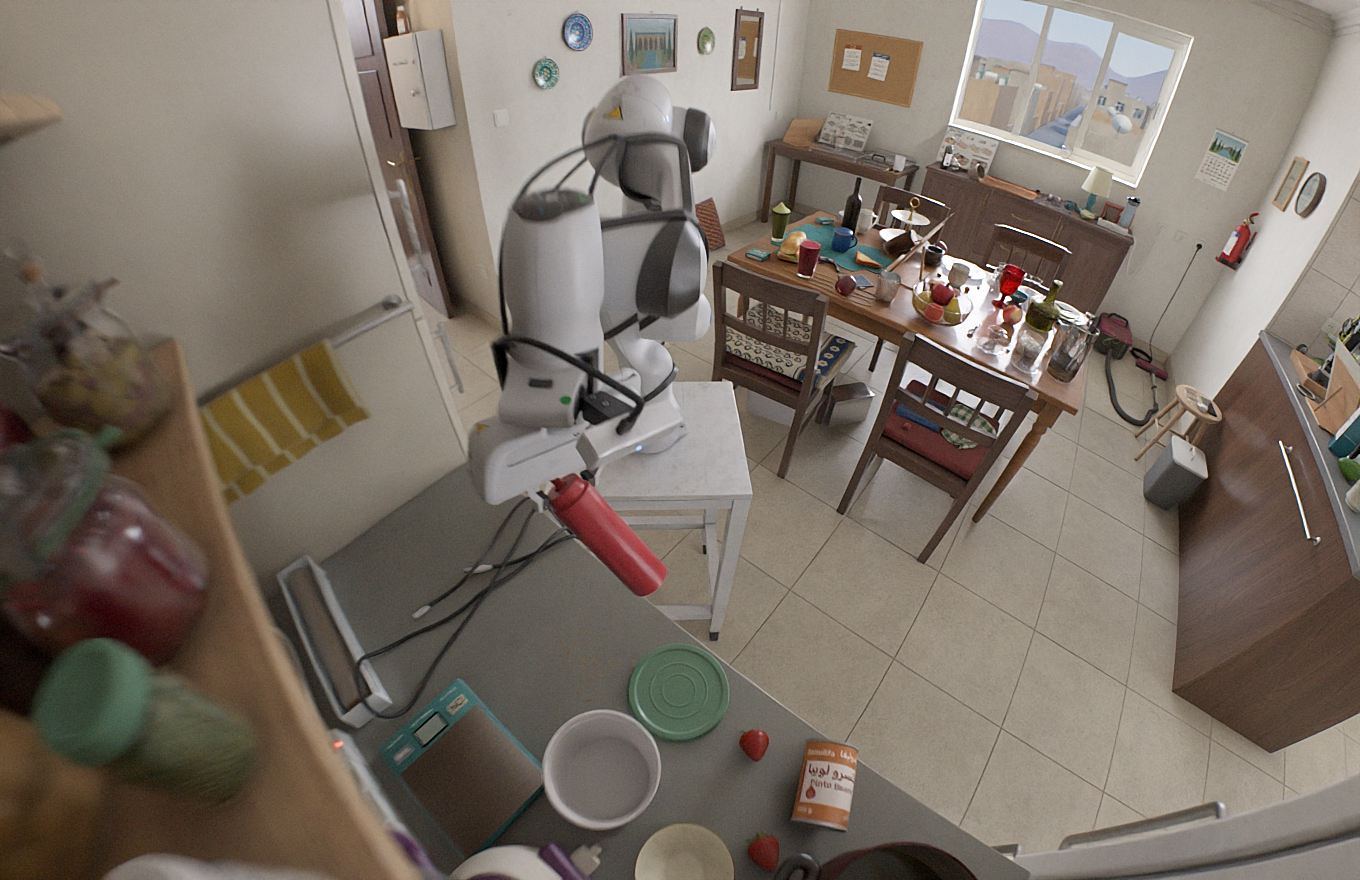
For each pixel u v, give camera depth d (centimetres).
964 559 184.2
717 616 148.9
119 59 28.7
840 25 334.0
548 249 36.2
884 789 56.7
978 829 113.5
